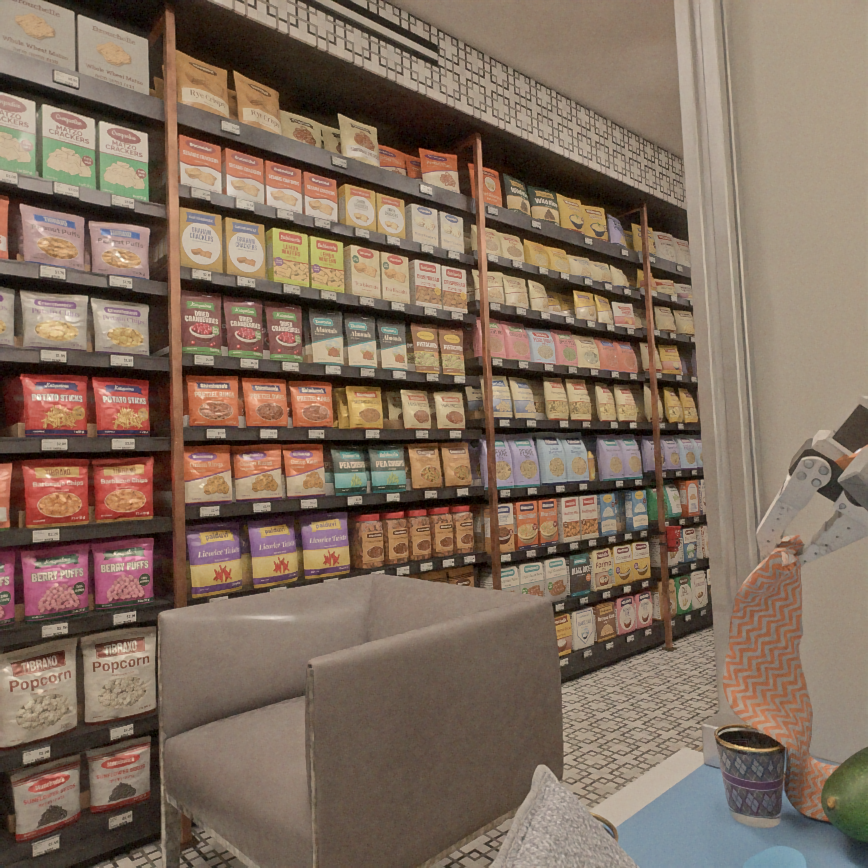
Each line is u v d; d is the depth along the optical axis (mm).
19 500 1908
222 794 1380
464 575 2826
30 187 1816
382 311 2634
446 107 2737
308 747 1155
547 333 3310
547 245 3496
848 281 591
